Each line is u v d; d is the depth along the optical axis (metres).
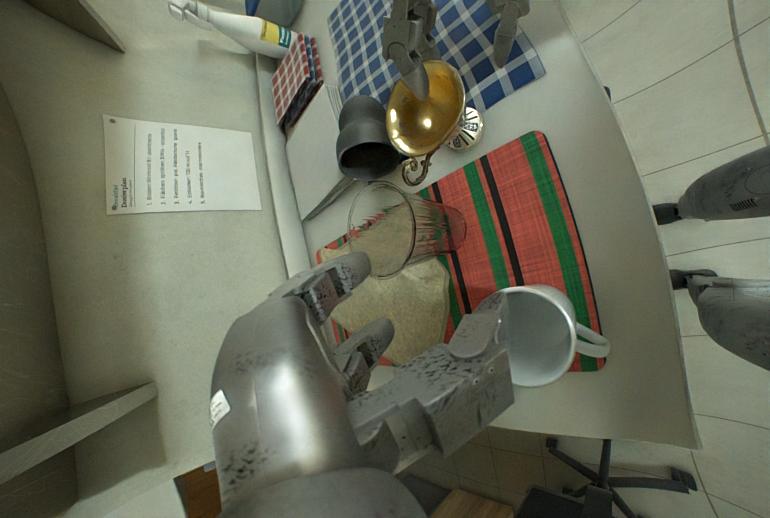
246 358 0.070
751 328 0.273
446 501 1.409
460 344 0.090
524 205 0.254
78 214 0.315
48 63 0.328
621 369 0.206
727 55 0.564
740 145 0.562
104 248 0.334
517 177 0.254
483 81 0.258
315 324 0.099
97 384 0.298
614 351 0.210
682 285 0.656
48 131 0.311
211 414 0.059
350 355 0.160
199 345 0.418
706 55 0.581
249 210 0.532
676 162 0.651
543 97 0.220
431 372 0.081
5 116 0.284
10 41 0.317
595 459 0.935
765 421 0.602
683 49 0.602
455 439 0.077
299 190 0.541
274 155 0.578
